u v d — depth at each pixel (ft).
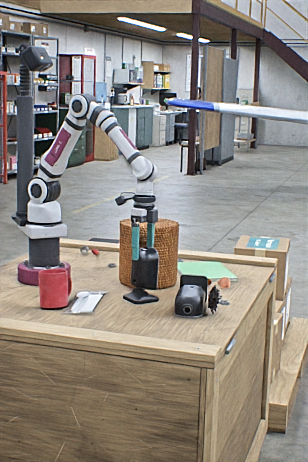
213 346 5.971
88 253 9.350
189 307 6.856
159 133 54.891
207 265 8.743
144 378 5.978
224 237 22.988
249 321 7.317
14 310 6.955
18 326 6.320
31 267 7.851
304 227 25.014
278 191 33.471
